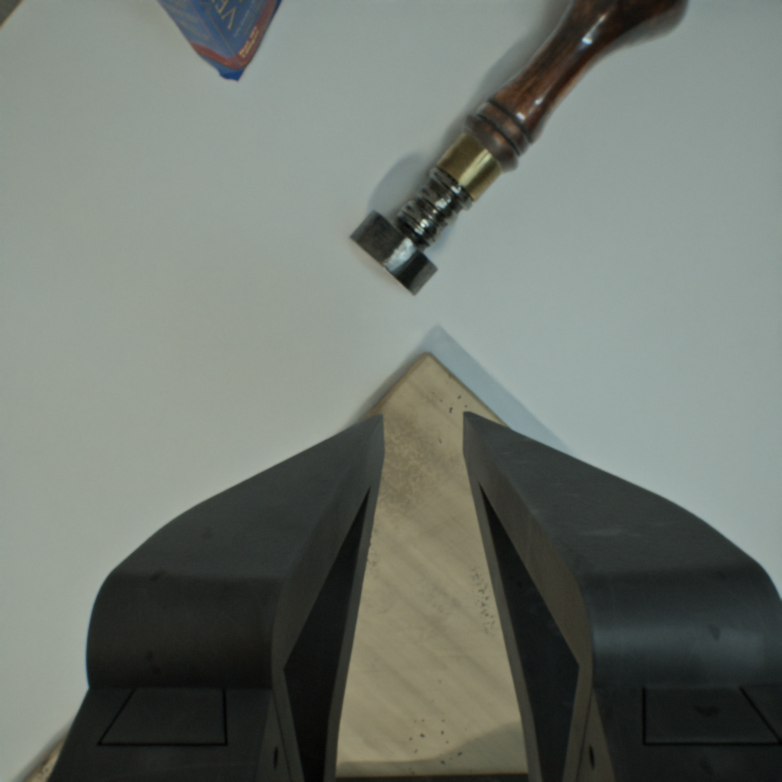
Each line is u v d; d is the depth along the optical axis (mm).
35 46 272
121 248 277
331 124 272
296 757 82
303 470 109
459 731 278
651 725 66
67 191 276
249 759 65
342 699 110
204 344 280
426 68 270
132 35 271
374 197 274
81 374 281
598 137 271
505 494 105
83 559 287
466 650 275
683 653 68
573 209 273
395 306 277
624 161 271
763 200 272
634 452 280
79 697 292
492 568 122
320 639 109
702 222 273
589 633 69
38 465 285
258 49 270
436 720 278
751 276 274
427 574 273
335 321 278
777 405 278
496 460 111
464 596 274
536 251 275
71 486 285
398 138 272
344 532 106
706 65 268
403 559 273
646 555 76
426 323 278
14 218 277
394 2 268
